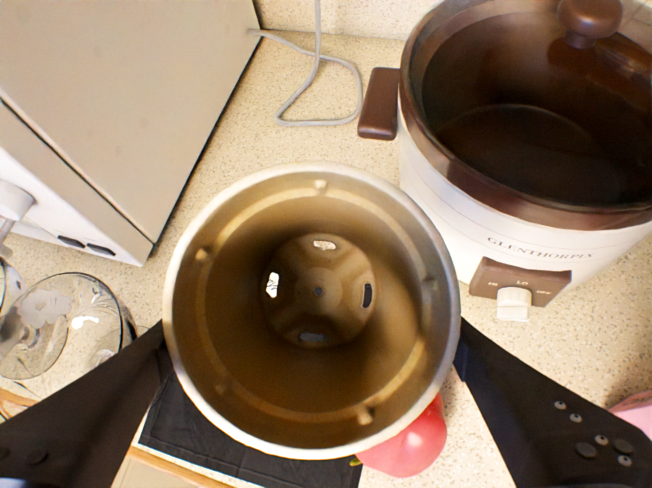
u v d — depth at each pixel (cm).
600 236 26.6
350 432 13.7
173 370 43.2
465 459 36.2
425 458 31.2
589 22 23.8
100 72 35.3
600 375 37.4
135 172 42.6
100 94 35.9
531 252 30.1
